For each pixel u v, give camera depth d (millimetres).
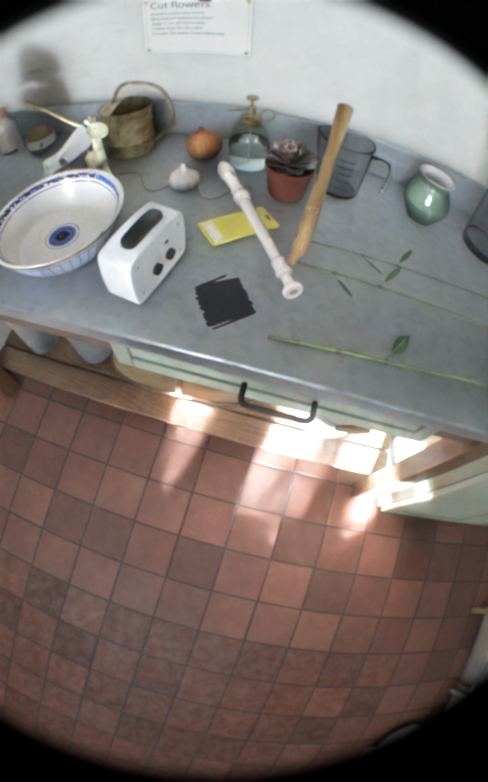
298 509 1233
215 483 1272
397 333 508
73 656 978
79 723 830
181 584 1124
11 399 1386
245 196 584
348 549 1167
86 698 897
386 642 998
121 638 1028
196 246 568
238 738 836
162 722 869
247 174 652
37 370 1273
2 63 533
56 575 1114
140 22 455
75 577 1116
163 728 855
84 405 1382
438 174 541
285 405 612
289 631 1047
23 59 533
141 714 882
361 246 578
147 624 1057
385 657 968
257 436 1185
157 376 1219
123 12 427
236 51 505
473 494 760
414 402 465
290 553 1169
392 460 1220
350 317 517
